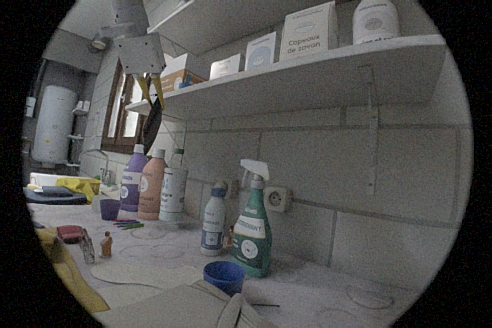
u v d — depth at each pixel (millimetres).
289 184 569
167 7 1297
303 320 275
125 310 167
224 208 494
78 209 645
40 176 1239
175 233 591
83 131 2404
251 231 414
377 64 288
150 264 389
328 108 530
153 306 184
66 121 2591
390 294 341
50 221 476
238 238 432
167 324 165
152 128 516
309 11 440
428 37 214
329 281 399
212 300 217
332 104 492
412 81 315
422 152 387
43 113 2357
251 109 618
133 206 744
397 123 425
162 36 792
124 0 360
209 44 837
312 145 544
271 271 429
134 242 480
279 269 442
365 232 434
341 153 494
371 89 369
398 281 373
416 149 395
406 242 380
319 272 439
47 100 2375
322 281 398
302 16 441
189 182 851
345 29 523
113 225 568
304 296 341
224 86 460
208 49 877
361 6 371
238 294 237
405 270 369
